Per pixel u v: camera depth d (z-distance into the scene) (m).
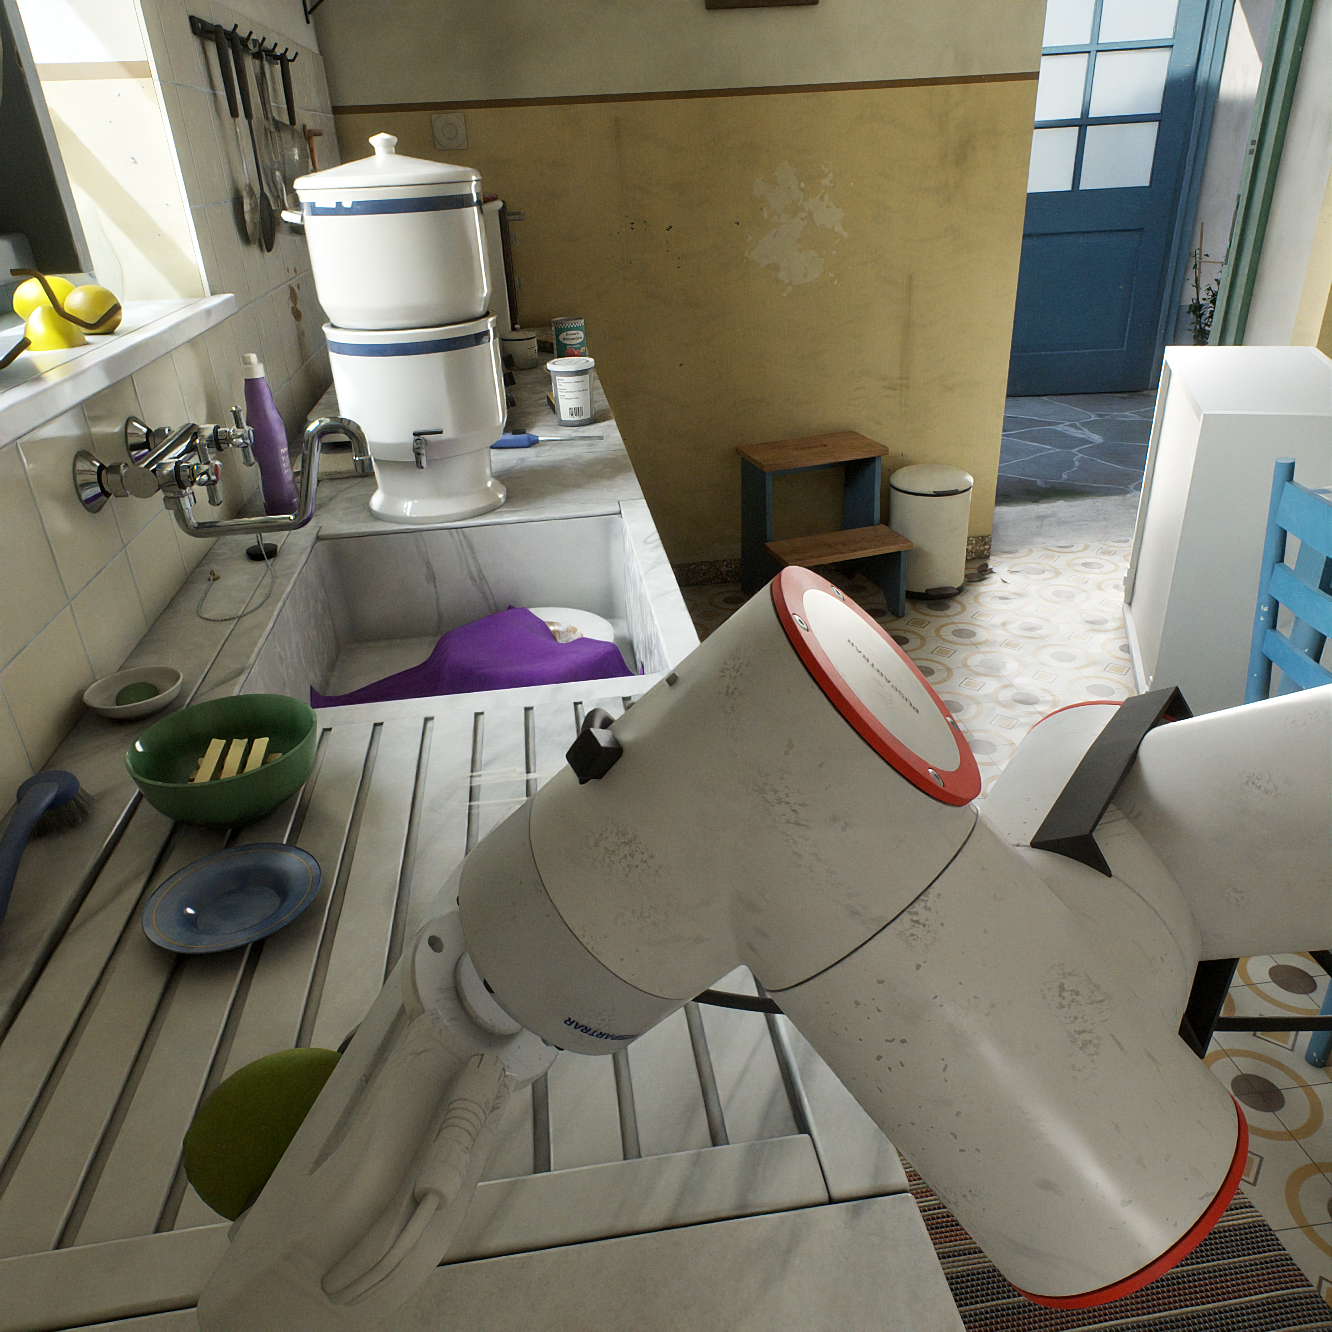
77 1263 0.486
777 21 2.759
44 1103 0.585
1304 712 0.300
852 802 0.250
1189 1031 0.303
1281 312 3.499
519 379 2.322
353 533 1.421
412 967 0.327
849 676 0.256
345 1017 0.624
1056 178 5.144
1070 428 4.978
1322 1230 1.365
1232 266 3.645
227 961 0.673
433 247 1.279
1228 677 2.363
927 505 3.103
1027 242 5.267
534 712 0.952
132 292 1.481
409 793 0.840
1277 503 1.527
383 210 1.242
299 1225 0.262
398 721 0.949
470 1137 0.270
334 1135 0.301
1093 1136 0.248
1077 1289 0.254
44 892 0.736
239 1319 0.269
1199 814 0.305
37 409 0.890
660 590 1.181
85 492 1.011
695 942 0.276
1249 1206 1.394
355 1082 0.320
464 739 0.914
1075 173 5.118
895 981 0.253
